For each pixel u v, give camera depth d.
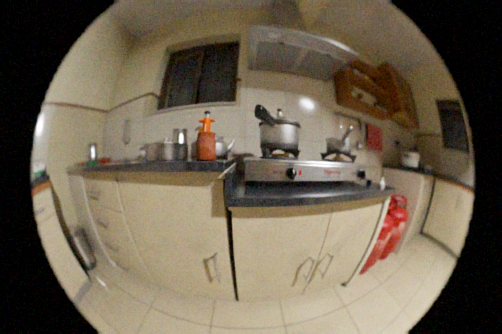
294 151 0.576
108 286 0.245
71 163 0.341
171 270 0.449
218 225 0.414
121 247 0.427
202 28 0.696
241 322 0.397
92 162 0.395
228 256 0.441
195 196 0.396
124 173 0.358
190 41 0.751
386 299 0.226
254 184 0.486
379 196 0.386
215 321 0.383
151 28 0.540
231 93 1.010
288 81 0.846
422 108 0.601
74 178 0.324
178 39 0.703
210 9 0.583
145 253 0.432
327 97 0.873
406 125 0.818
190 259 0.437
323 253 0.460
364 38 0.609
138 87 0.773
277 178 0.462
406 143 0.973
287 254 0.447
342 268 0.496
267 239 0.431
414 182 0.549
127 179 0.374
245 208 0.395
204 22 0.673
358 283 0.520
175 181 0.385
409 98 0.579
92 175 0.355
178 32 0.675
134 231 0.411
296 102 0.877
